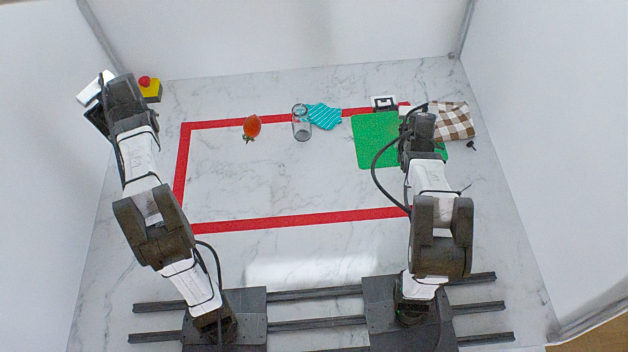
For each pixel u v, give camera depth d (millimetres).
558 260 977
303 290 1050
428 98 1404
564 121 906
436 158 840
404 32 1411
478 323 1006
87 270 1125
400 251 1116
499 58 1189
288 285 1079
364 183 1235
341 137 1331
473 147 1276
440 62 1494
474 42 1356
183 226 693
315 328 1014
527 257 1090
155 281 1100
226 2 1269
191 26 1329
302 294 1044
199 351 975
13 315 851
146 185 691
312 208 1198
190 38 1366
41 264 955
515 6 1069
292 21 1343
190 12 1287
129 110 841
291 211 1196
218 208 1212
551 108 951
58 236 1029
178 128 1382
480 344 973
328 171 1264
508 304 1027
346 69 1496
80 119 1177
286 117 1386
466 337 971
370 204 1196
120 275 1113
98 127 941
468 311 1003
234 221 1186
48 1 1066
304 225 1170
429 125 890
